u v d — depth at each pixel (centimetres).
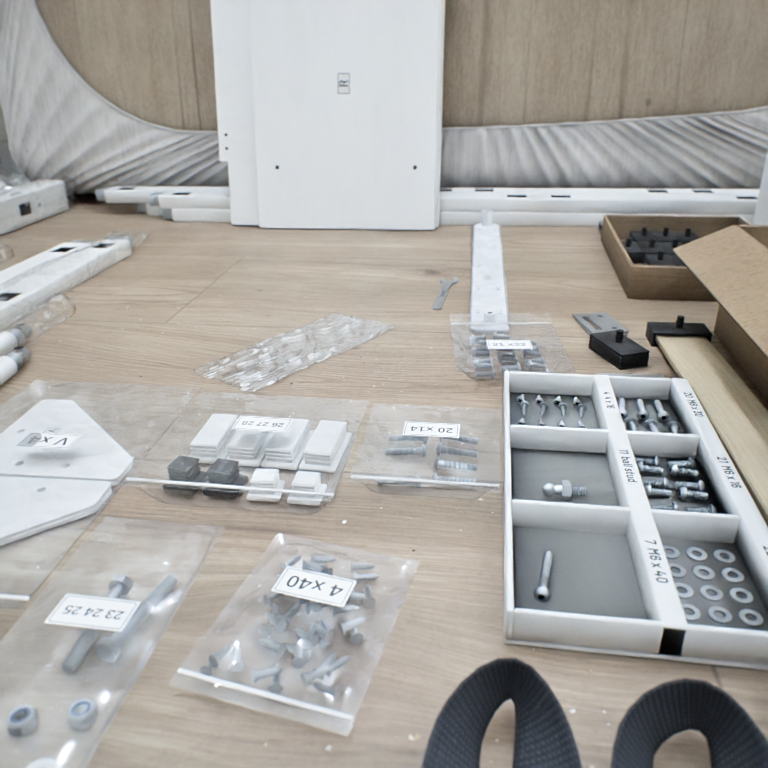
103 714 35.9
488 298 91.2
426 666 38.2
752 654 37.1
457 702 32.9
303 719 35.4
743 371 70.9
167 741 34.4
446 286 96.7
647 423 59.8
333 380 71.1
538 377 65.7
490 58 129.9
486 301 90.2
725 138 127.9
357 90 121.6
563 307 89.0
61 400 66.4
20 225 134.0
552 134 132.2
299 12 119.6
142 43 138.0
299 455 56.9
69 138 146.2
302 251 115.9
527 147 133.8
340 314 87.5
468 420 63.0
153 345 80.5
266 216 129.8
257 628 40.8
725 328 76.3
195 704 36.3
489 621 41.1
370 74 120.6
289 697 36.5
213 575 45.2
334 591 40.4
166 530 49.5
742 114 126.4
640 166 132.4
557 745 31.9
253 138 127.9
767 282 60.0
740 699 35.9
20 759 33.7
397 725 35.0
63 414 63.8
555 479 53.5
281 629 38.8
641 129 129.5
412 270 104.9
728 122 127.1
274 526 49.7
